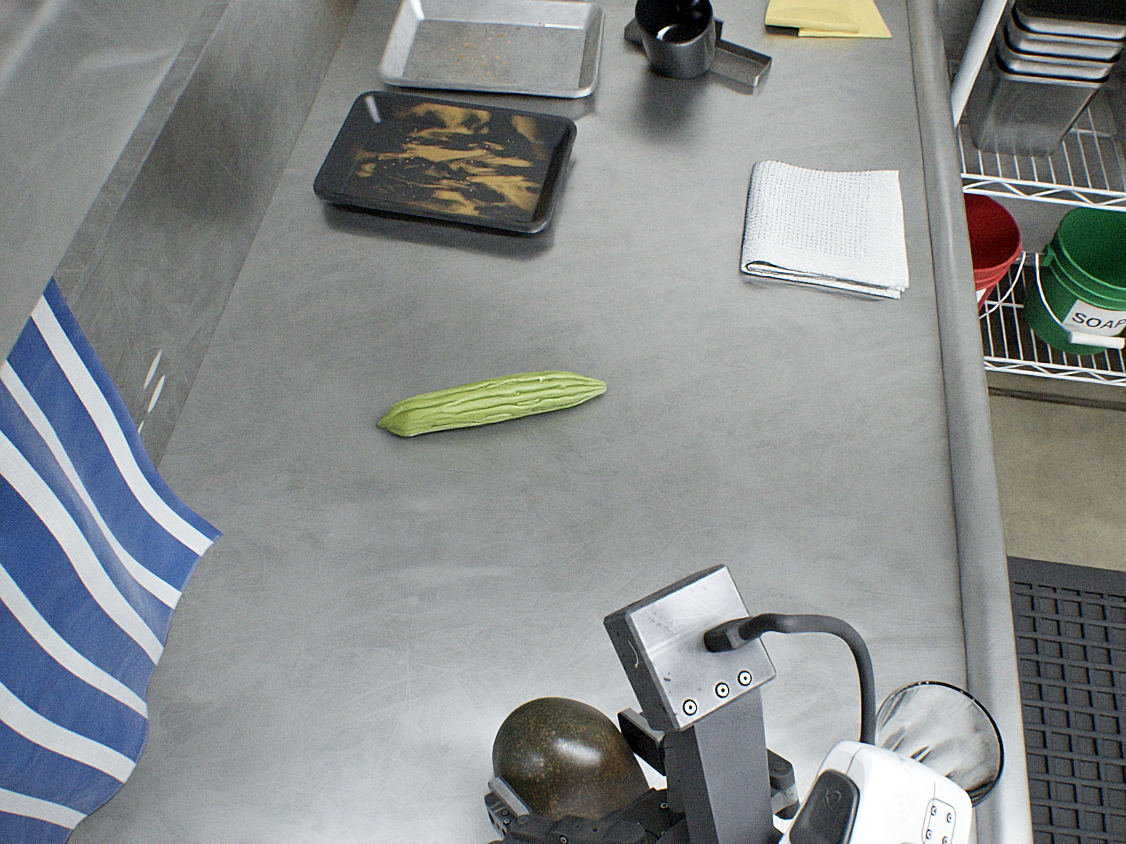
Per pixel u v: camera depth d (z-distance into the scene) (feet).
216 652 2.422
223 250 2.963
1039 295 5.601
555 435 2.775
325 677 2.391
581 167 3.365
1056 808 4.939
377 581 2.530
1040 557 5.752
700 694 1.050
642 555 2.575
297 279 3.084
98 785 1.531
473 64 3.661
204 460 2.723
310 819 2.209
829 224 3.169
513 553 2.576
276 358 2.916
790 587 2.527
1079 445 6.179
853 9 3.809
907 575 2.546
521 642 2.444
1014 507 5.934
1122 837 4.854
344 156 3.323
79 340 1.344
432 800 2.235
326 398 2.839
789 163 3.385
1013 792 2.151
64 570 1.350
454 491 2.675
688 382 2.877
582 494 2.673
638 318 3.005
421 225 3.213
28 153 0.518
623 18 3.829
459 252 3.149
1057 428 6.249
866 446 2.761
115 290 2.381
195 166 2.713
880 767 1.082
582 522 2.626
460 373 2.889
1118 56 4.166
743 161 3.388
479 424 2.741
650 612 1.058
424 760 2.284
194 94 2.651
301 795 2.238
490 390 2.703
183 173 2.650
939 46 3.601
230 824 2.200
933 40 3.618
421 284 3.075
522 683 2.387
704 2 3.416
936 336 2.976
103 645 1.518
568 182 3.325
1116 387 6.429
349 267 3.112
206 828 2.194
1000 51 4.157
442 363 2.909
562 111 3.523
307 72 3.454
